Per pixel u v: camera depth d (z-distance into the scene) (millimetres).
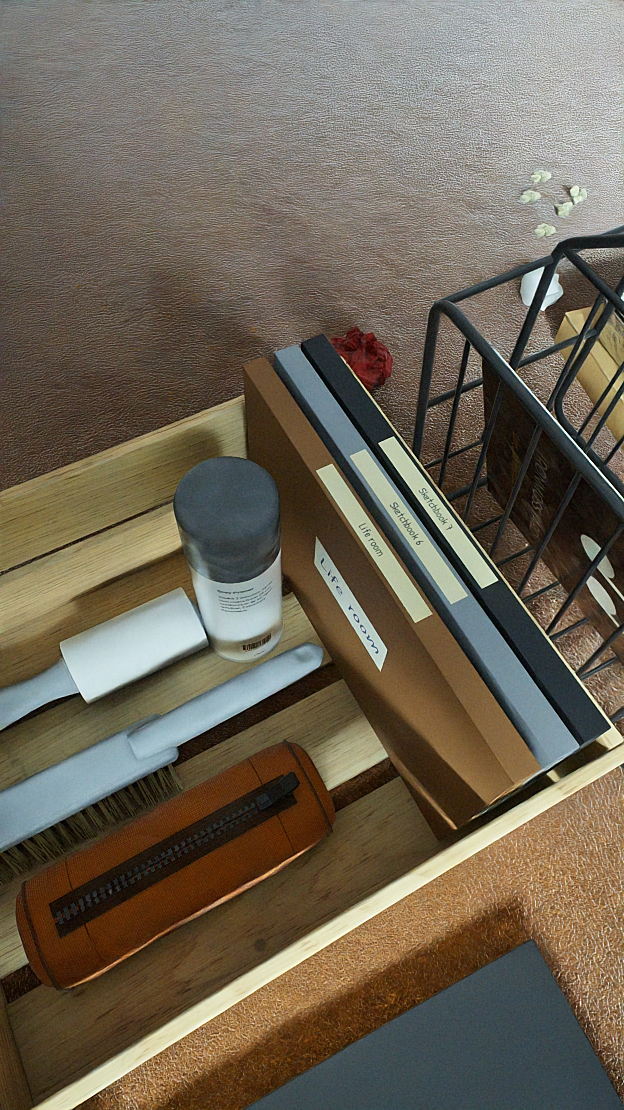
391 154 926
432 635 400
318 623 601
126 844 485
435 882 546
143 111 951
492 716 380
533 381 765
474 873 549
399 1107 465
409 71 1004
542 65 1014
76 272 821
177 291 812
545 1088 471
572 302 817
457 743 415
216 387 752
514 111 969
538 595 621
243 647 582
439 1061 476
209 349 775
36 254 832
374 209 880
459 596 410
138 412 736
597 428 544
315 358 487
